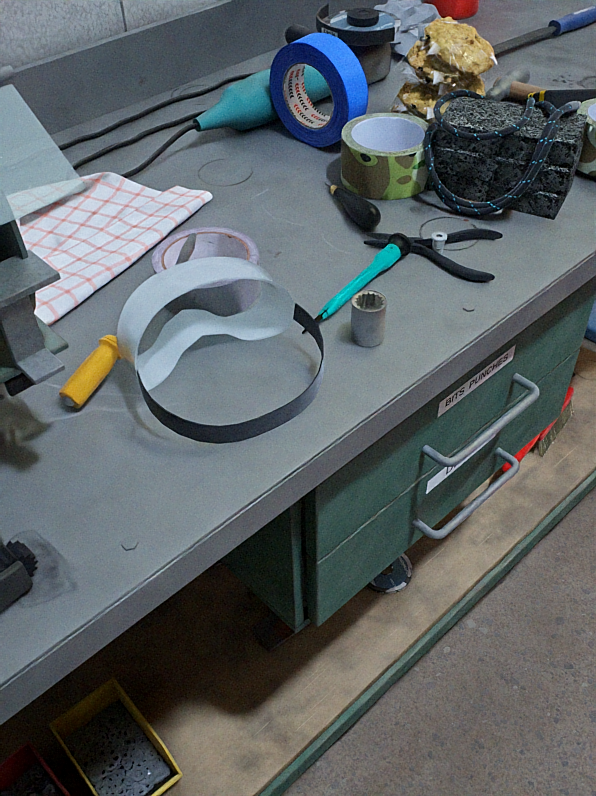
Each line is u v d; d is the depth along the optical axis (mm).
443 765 1342
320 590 854
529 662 1469
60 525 598
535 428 1082
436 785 1319
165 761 1138
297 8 1221
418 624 1287
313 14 1249
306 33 1164
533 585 1583
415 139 940
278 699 1203
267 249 849
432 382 723
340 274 815
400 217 888
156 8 1087
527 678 1447
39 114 1019
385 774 1333
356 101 942
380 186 901
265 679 1226
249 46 1194
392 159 877
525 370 943
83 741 1145
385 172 888
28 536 591
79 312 779
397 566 1358
